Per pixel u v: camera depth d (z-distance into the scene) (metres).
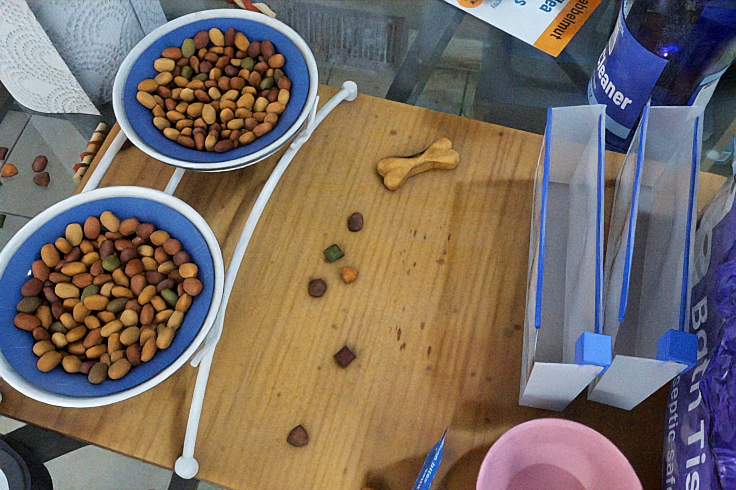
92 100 0.541
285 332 0.443
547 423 0.381
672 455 0.374
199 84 0.461
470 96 1.500
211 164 0.420
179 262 0.397
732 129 1.085
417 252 0.468
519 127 1.190
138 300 0.389
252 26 0.479
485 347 0.436
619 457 0.371
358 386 0.426
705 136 1.088
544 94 1.118
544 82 1.128
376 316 0.447
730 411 0.285
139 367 0.370
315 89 0.446
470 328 0.442
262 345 0.439
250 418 0.418
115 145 0.454
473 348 0.436
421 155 0.493
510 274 0.459
